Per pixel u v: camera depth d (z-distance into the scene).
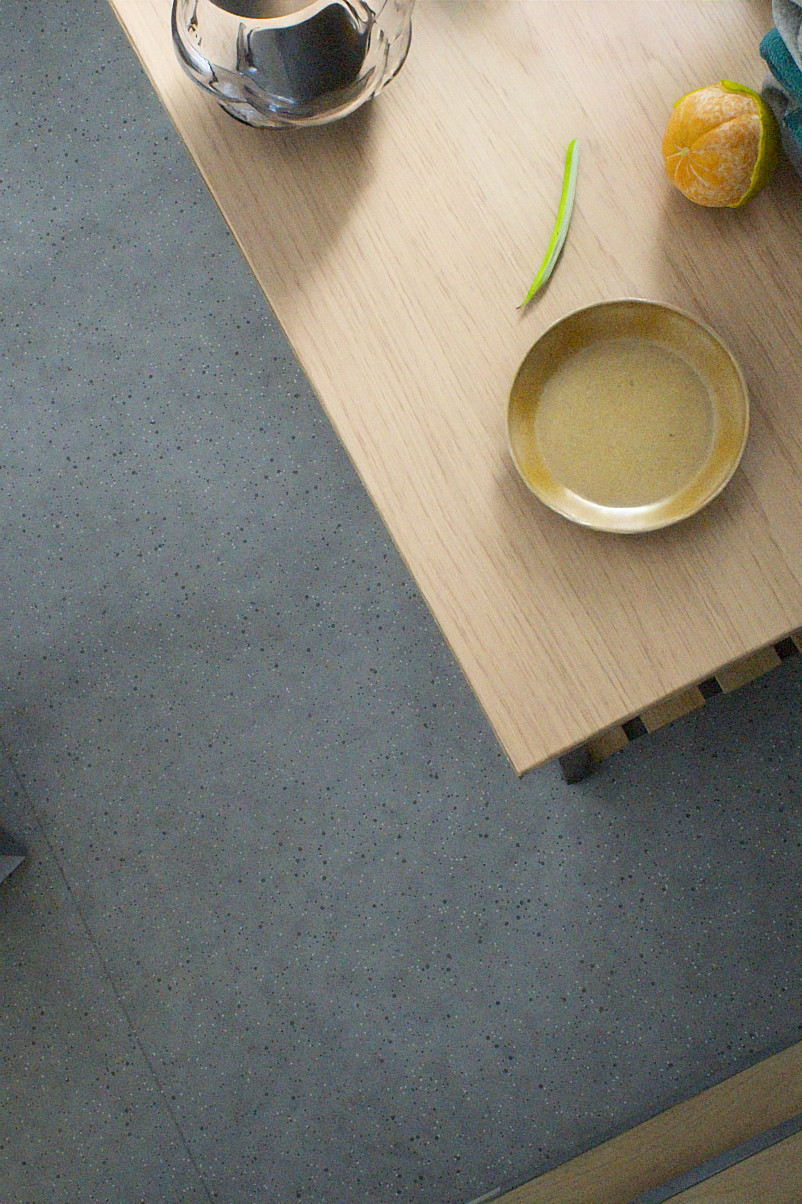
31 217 1.979
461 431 0.982
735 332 0.970
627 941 1.743
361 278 1.007
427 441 0.983
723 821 1.751
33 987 1.817
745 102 0.922
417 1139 1.736
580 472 0.964
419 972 1.765
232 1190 1.752
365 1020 1.764
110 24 2.010
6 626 1.894
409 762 1.806
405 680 1.822
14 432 1.934
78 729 1.861
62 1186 1.776
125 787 1.843
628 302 0.956
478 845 1.781
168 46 1.051
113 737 1.854
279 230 1.019
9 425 1.936
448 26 1.028
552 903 1.760
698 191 0.946
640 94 1.004
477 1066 1.741
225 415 1.903
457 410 0.984
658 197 0.991
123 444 1.914
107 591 1.885
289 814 1.813
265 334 1.914
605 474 0.961
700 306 0.976
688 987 1.727
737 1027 1.713
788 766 1.752
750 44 1.000
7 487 1.923
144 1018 1.795
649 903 1.747
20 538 1.910
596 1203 1.559
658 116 1.000
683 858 1.750
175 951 1.804
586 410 0.970
